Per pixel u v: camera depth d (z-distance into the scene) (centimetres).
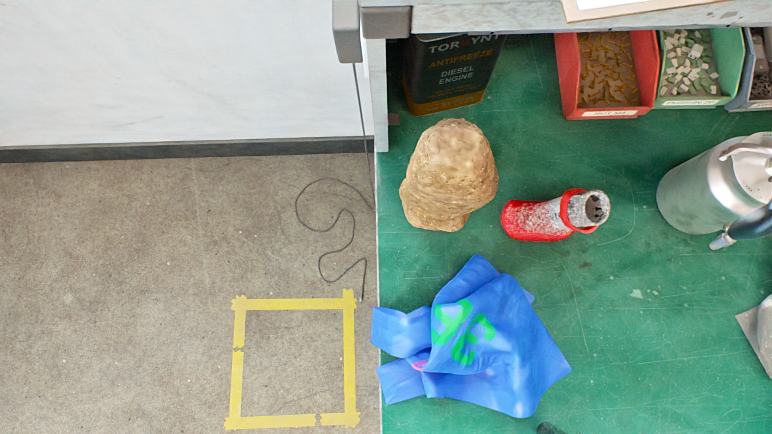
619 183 68.1
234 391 136.2
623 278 65.1
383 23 39.5
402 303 64.7
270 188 149.7
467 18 39.8
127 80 107.2
